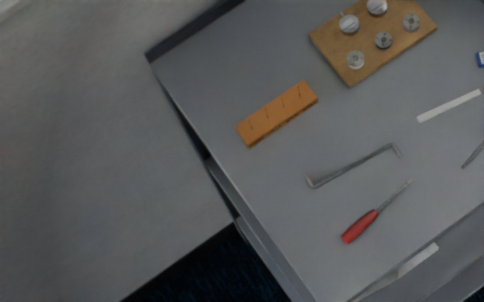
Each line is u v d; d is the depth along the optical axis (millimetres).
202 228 1801
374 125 1146
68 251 1495
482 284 1797
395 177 1128
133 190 1470
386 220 1114
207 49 1173
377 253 1103
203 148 1476
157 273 1843
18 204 1266
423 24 1173
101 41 1084
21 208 1280
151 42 1157
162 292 1902
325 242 1107
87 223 1458
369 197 1121
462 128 1145
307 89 1143
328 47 1165
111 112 1232
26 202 1276
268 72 1164
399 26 1173
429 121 1147
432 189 1124
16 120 1099
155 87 1254
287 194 1122
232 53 1171
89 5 1012
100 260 1609
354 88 1159
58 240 1439
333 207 1118
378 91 1158
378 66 1158
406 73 1164
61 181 1294
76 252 1518
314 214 1116
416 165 1132
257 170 1130
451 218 1115
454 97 1156
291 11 1187
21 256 1399
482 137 1142
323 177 1128
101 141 1278
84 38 1057
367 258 1102
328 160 1134
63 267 1532
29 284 1498
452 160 1134
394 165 1132
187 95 1156
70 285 1612
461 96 1151
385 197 1121
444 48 1173
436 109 1146
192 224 1751
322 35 1169
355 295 1092
